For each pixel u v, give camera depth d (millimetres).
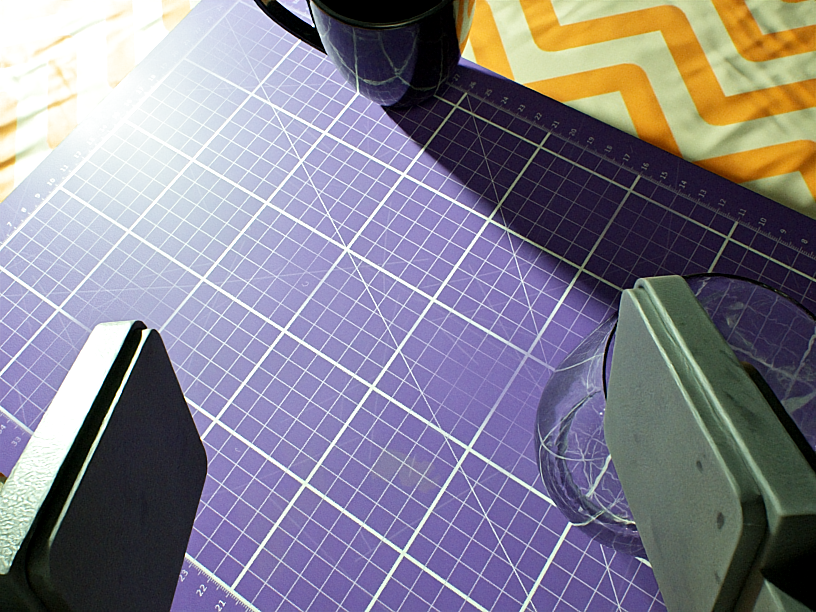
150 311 311
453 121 342
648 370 81
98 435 73
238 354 300
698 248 306
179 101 358
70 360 304
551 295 302
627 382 90
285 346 300
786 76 342
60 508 65
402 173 332
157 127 352
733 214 311
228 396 293
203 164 341
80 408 75
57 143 355
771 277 298
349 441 282
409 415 285
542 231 314
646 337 81
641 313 82
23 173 349
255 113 352
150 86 364
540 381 287
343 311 305
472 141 336
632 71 349
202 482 103
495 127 339
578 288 302
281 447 283
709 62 348
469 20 295
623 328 90
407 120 344
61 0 396
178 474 94
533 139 334
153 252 323
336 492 274
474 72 353
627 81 347
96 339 85
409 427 283
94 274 321
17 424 294
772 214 310
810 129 329
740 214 311
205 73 365
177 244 324
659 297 83
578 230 313
